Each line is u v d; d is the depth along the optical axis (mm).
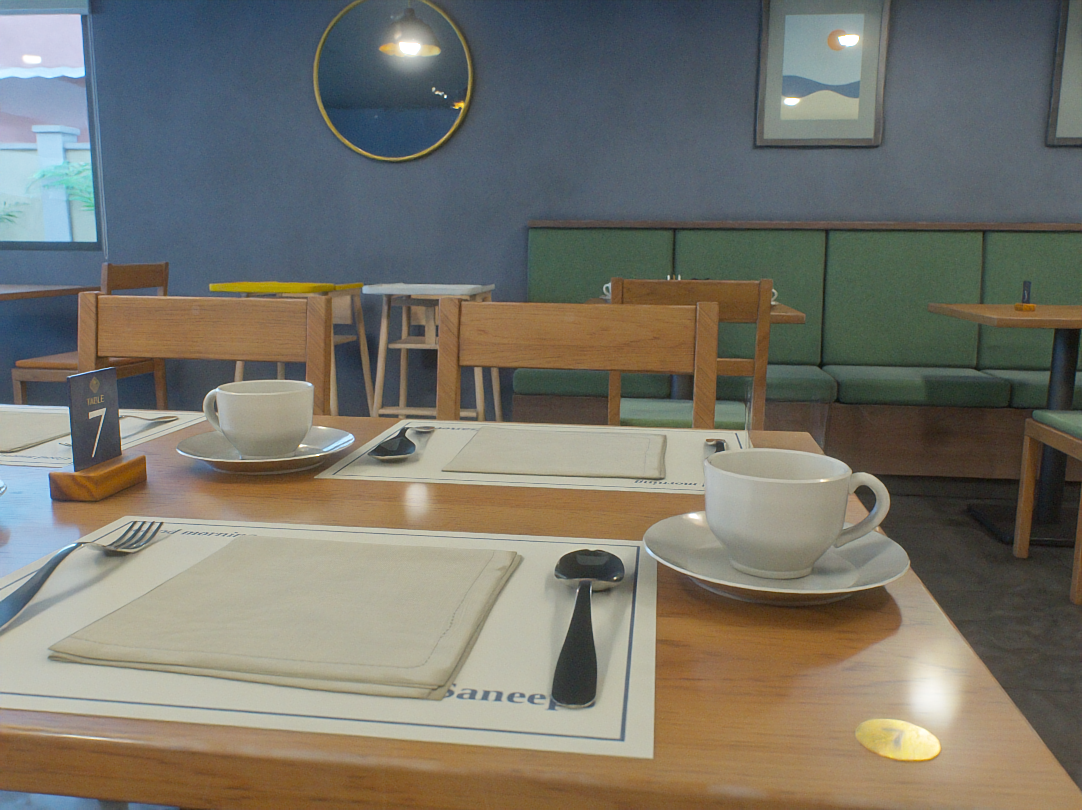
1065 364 3055
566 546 611
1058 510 3140
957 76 3767
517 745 367
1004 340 3792
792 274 3873
